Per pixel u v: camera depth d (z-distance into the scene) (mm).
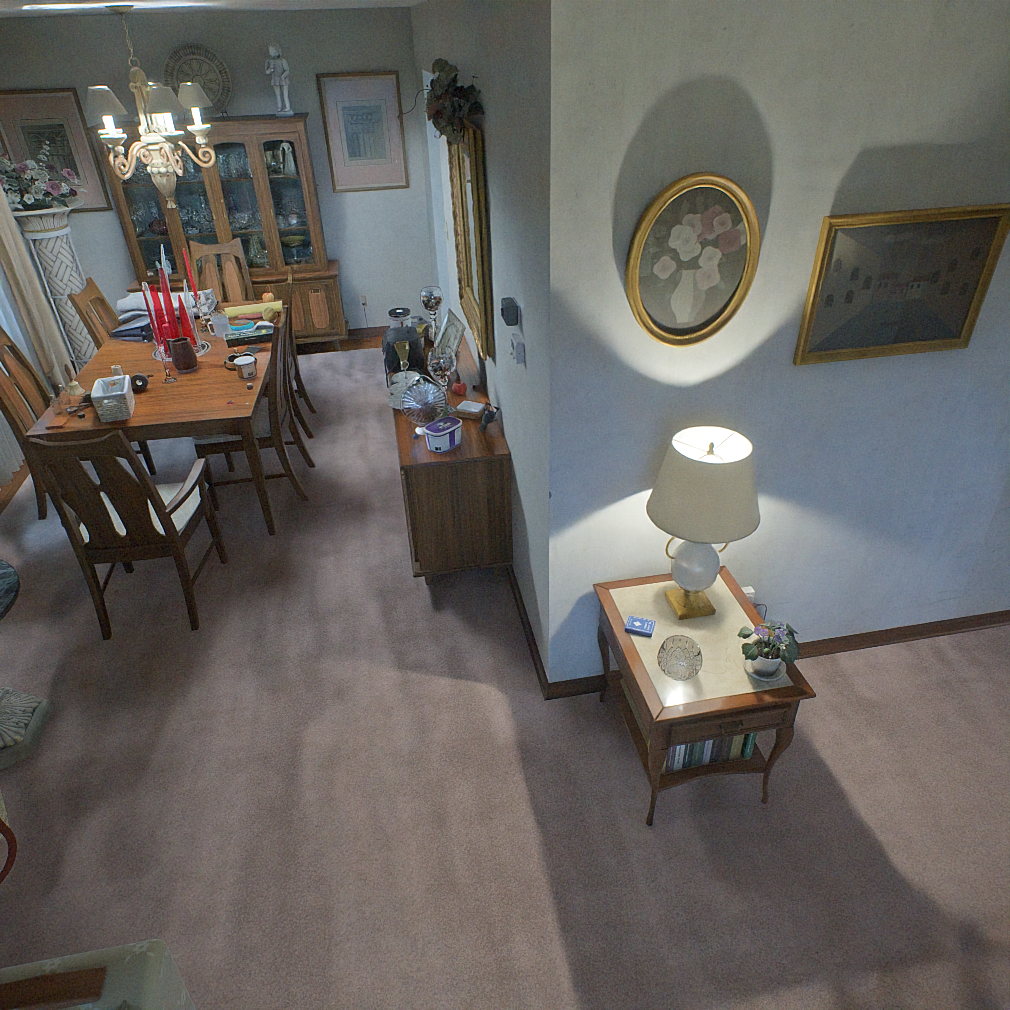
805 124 2025
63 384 5422
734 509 2232
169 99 3596
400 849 2498
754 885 2364
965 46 1993
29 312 5014
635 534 2681
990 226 2269
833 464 2678
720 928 2255
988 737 2820
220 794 2696
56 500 3042
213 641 3374
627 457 2497
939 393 2596
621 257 2127
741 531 2268
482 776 2732
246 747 2870
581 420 2388
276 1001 2117
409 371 3661
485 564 3561
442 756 2811
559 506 2553
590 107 1903
